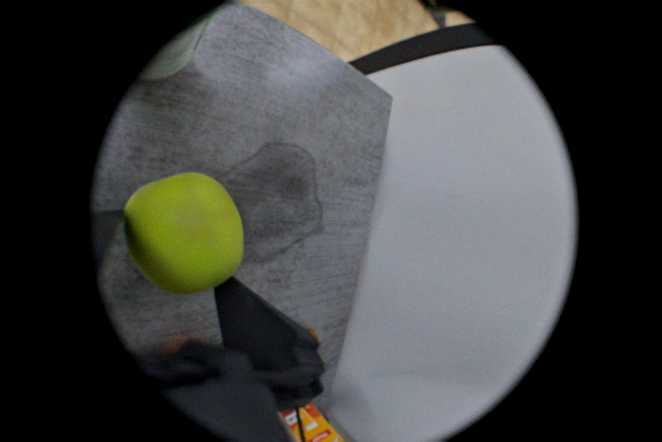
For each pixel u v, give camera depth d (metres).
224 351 0.063
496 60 0.216
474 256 0.241
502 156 0.220
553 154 0.180
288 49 0.170
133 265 0.134
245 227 0.184
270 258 0.207
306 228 0.227
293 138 0.195
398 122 0.325
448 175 0.267
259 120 0.171
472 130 0.244
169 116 0.130
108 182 0.114
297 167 0.204
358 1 1.162
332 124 0.219
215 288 0.143
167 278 0.102
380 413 0.322
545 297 0.183
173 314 0.158
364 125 0.248
